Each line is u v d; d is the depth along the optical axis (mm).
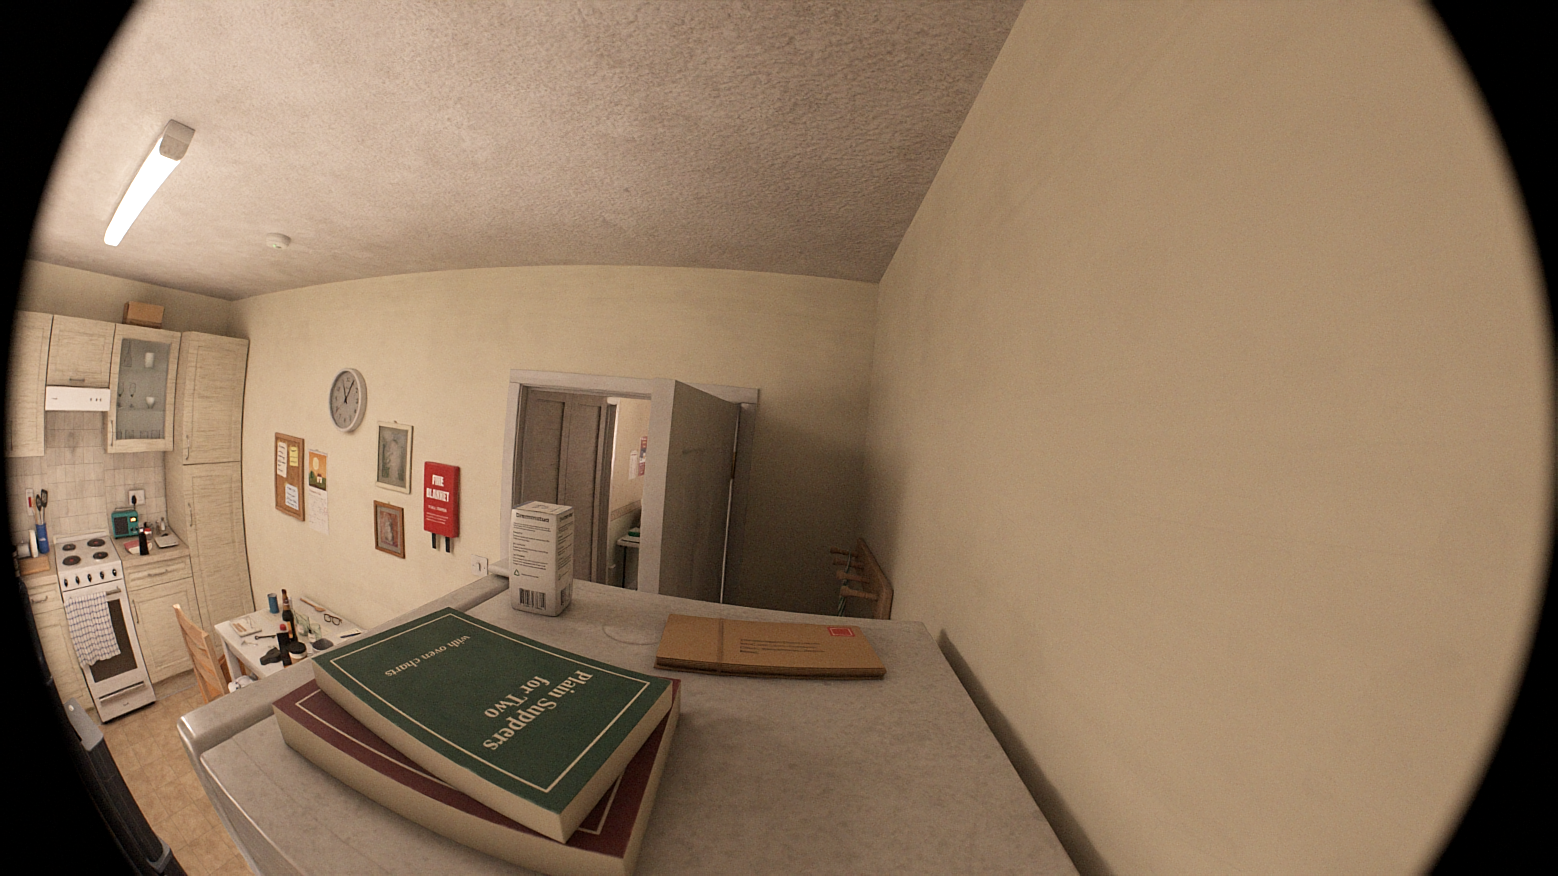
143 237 502
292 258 1265
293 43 288
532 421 1778
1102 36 250
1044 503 389
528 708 235
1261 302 153
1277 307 142
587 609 527
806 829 229
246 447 1760
